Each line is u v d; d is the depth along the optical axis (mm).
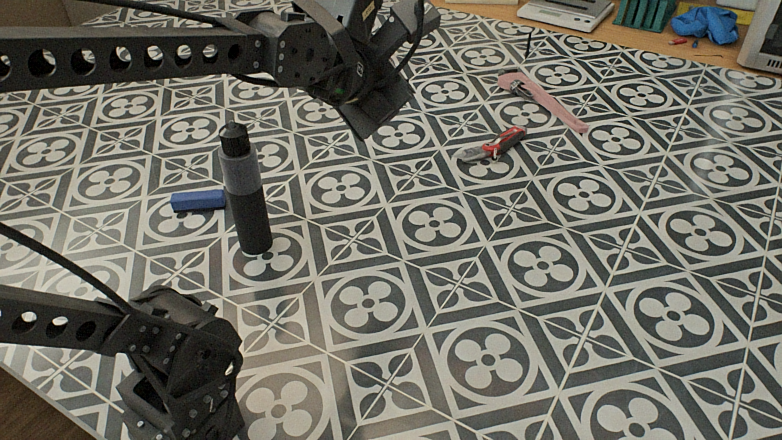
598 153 1062
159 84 1288
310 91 610
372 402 689
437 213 944
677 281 825
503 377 712
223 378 578
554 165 1037
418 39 639
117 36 395
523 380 708
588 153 1063
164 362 525
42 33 363
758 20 1287
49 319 428
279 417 677
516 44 1408
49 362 740
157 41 422
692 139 1091
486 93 1233
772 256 858
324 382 711
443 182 1005
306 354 742
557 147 1079
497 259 863
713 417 667
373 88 680
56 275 854
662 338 751
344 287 827
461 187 994
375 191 990
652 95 1215
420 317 784
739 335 753
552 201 962
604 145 1081
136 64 414
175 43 436
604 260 858
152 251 889
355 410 682
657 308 789
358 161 1056
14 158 1082
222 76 1311
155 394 615
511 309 792
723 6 1647
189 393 549
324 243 896
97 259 878
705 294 806
